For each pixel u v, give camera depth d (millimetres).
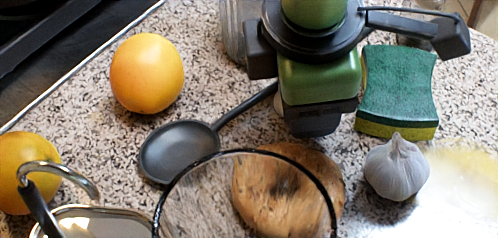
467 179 462
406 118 468
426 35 388
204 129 489
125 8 597
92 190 300
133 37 483
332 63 378
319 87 379
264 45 399
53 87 527
